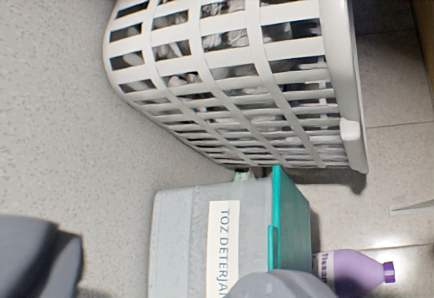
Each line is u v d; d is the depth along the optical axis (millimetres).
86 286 187
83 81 215
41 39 175
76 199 196
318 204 647
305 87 753
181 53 316
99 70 235
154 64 231
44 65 176
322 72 228
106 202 230
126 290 229
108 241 222
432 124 692
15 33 159
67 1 196
